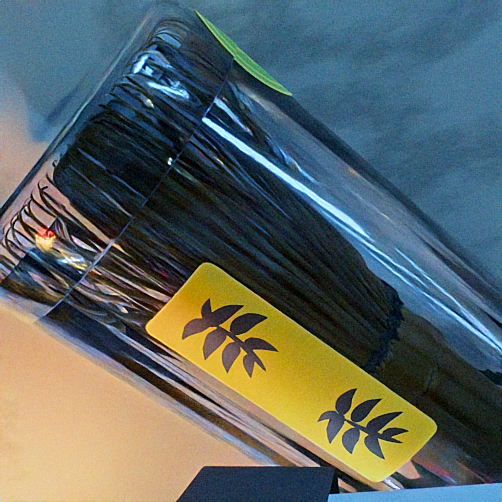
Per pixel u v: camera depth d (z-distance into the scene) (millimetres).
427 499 54
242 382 153
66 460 228
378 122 200
